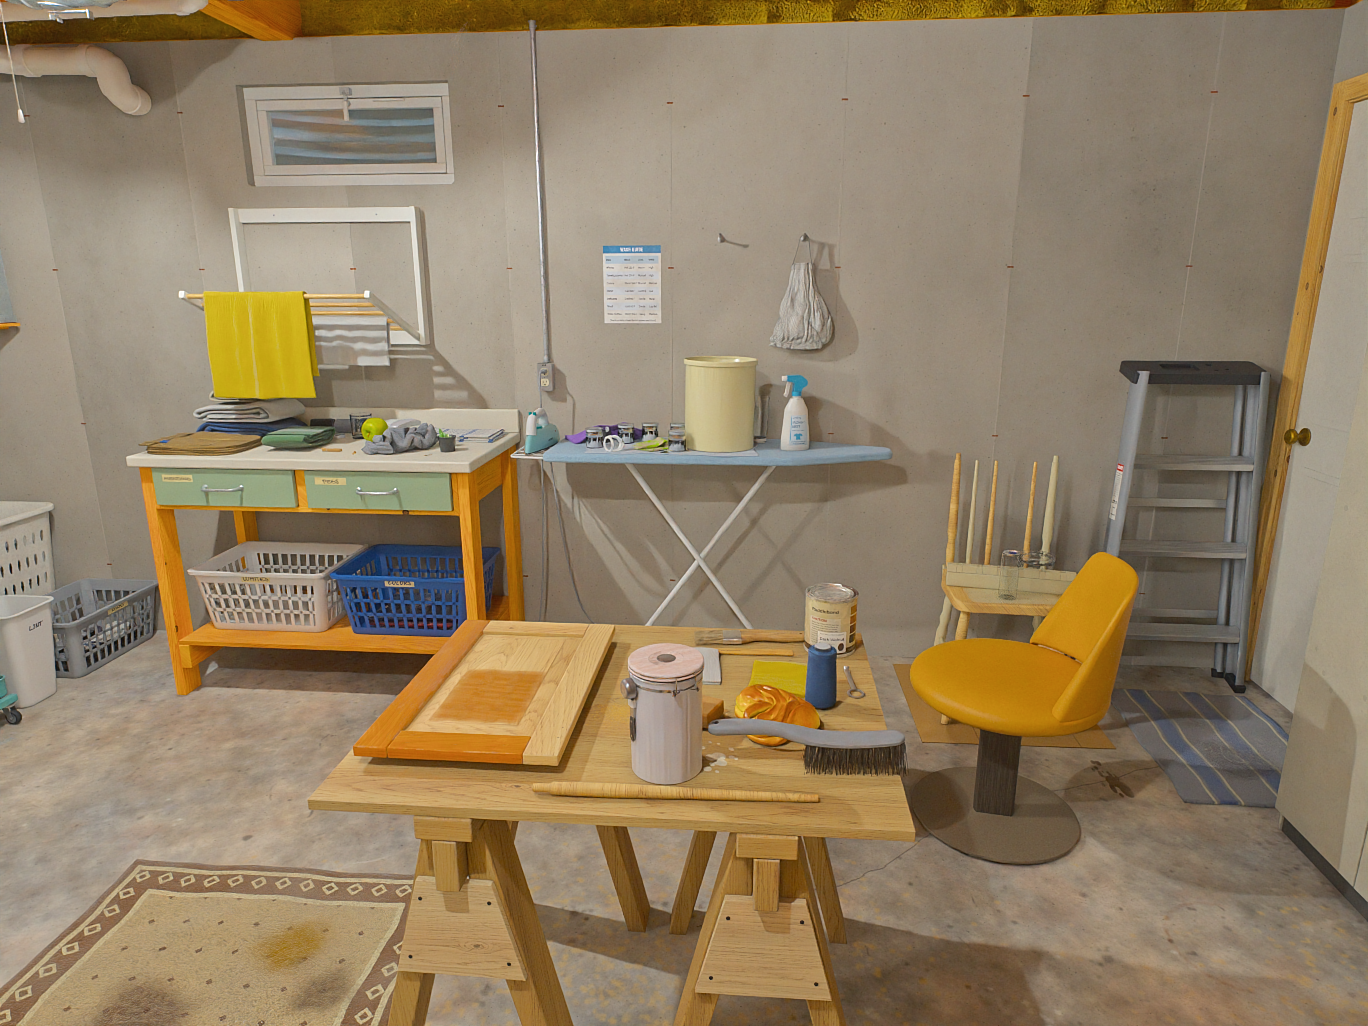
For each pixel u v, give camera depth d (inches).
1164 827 93.22
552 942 77.03
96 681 128.02
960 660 91.99
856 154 117.99
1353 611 80.80
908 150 117.27
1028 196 117.41
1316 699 85.86
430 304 128.51
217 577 122.21
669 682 49.57
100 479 140.71
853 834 47.38
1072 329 121.32
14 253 132.21
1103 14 111.82
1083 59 112.60
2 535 131.04
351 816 95.36
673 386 128.42
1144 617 131.07
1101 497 126.99
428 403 132.47
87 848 90.00
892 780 51.82
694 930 78.44
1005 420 125.37
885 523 130.91
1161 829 92.88
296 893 82.91
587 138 120.55
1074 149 115.43
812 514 131.56
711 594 136.37
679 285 124.58
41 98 125.83
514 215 124.12
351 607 124.77
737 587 135.68
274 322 113.99
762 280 123.37
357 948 76.04
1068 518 128.23
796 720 56.47
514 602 135.71
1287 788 90.23
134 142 126.27
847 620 68.37
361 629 123.36
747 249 122.46
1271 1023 68.48
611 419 130.55
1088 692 81.30
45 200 129.66
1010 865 87.16
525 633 70.43
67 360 135.92
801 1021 68.72
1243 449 119.56
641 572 136.47
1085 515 127.89
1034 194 117.28
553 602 139.15
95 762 106.25
